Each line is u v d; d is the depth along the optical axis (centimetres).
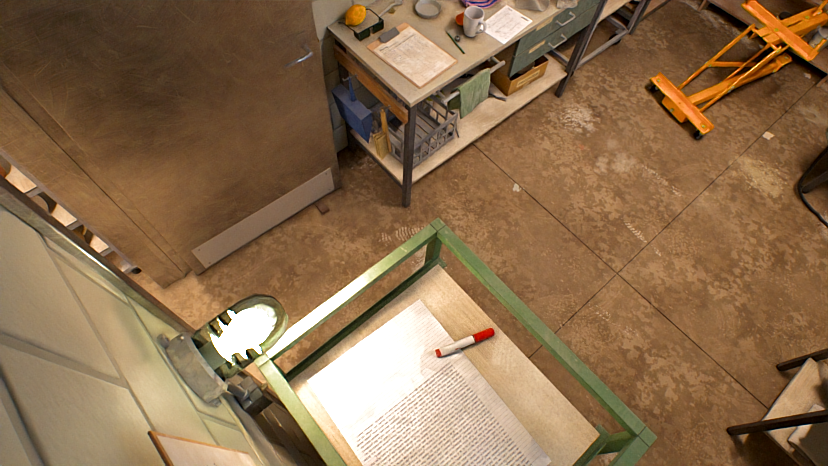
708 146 296.4
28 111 138.6
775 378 232.0
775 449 217.3
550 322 240.7
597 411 221.9
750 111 311.0
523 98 282.1
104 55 136.5
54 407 32.8
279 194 239.3
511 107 278.6
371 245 256.7
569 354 90.1
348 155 283.1
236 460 55.4
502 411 98.9
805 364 213.7
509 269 253.3
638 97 313.0
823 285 255.8
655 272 255.6
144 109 157.0
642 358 234.1
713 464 213.4
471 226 264.3
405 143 220.2
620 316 243.6
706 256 261.2
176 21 142.8
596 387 87.5
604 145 293.7
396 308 108.2
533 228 265.2
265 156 212.0
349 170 278.3
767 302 250.1
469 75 287.6
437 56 202.3
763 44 340.8
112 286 69.9
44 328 39.9
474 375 102.0
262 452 88.0
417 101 193.9
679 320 243.8
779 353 237.8
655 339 238.7
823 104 316.3
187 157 183.6
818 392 208.3
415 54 202.3
